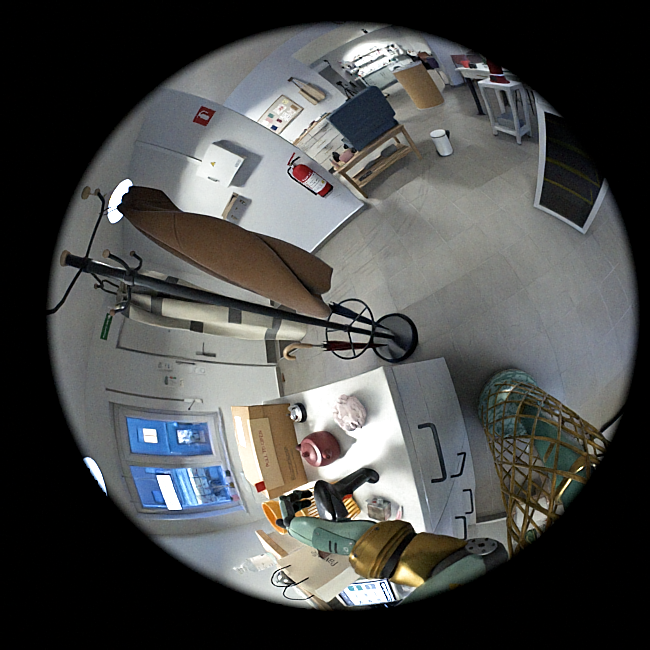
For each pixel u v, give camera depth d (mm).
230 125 596
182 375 1245
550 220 510
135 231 843
